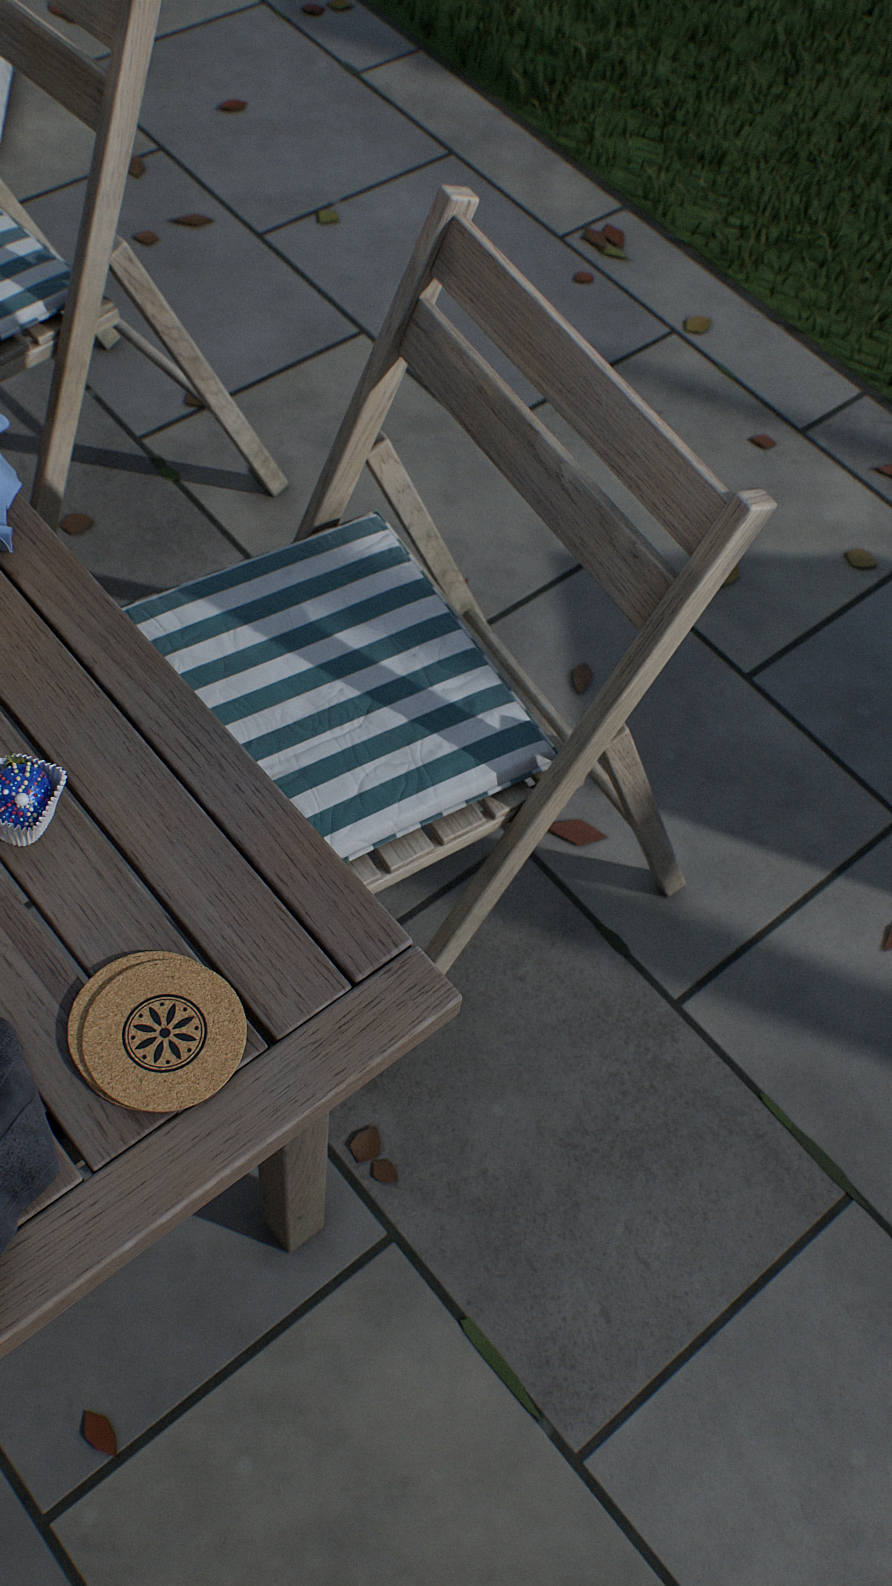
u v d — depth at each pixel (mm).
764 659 1997
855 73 2834
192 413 2153
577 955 1718
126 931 881
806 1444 1444
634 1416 1443
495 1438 1420
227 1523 1358
